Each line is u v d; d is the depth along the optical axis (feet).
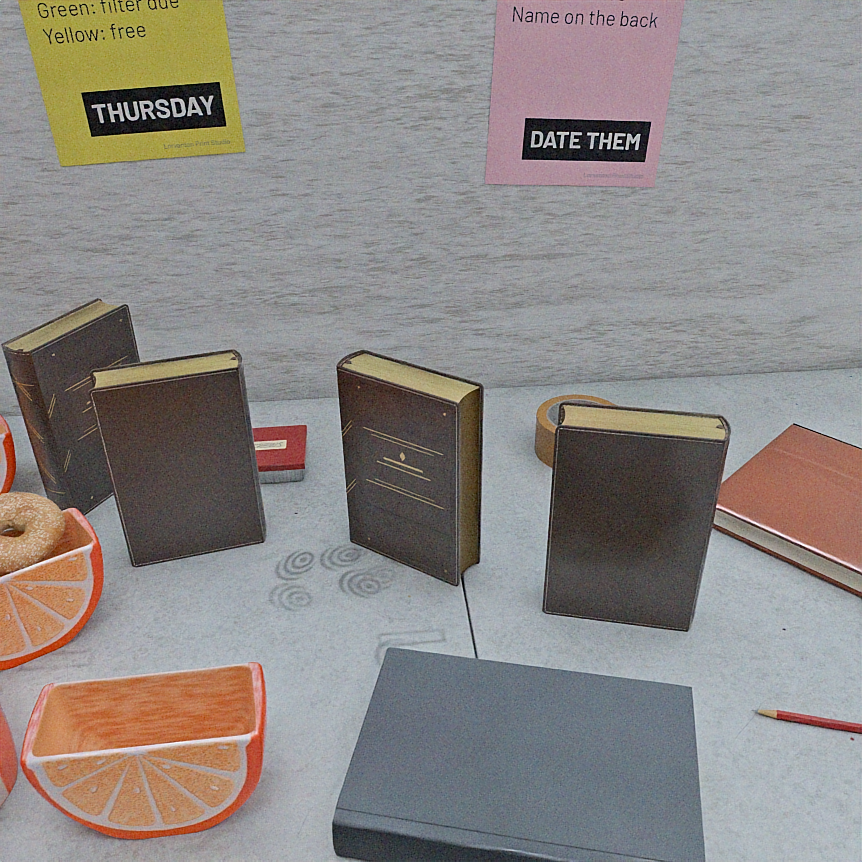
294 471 3.153
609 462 2.247
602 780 1.909
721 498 2.893
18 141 3.076
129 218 3.262
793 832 1.933
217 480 2.699
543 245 3.482
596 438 2.218
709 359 3.837
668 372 3.851
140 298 3.431
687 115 3.264
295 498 3.092
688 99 3.233
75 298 3.404
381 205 3.333
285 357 3.629
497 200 3.367
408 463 2.542
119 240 3.302
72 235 3.273
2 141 3.070
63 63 2.956
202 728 2.078
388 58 3.057
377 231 3.385
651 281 3.611
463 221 3.398
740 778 2.060
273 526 2.951
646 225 3.480
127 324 2.997
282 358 3.630
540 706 2.093
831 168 3.428
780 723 2.200
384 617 2.560
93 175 3.166
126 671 2.383
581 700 2.107
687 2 3.053
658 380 3.839
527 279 3.553
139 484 2.622
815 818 1.962
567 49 3.097
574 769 1.935
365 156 3.229
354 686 2.330
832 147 3.383
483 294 3.568
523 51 3.086
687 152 3.339
